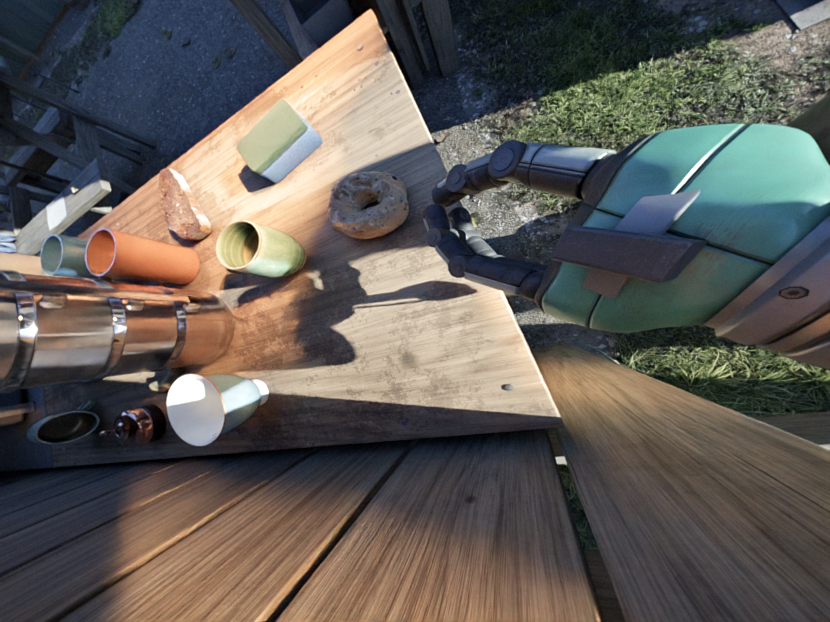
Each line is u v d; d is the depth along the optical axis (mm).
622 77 910
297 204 316
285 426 314
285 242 265
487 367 228
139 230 450
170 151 1944
